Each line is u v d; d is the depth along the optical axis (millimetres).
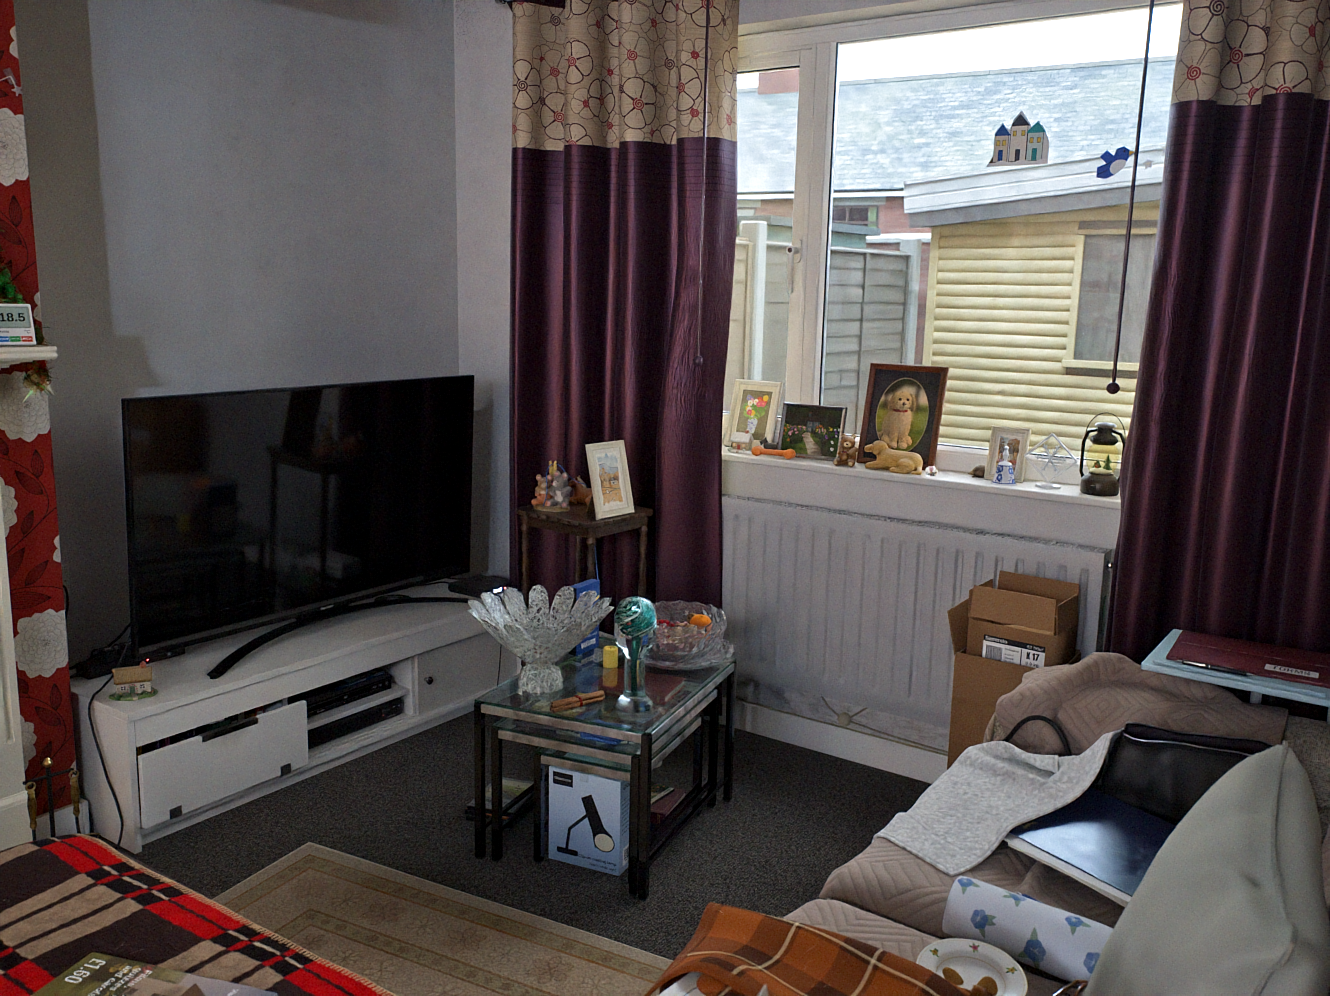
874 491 3264
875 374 3357
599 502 3228
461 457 3755
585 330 3613
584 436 3662
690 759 3401
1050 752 2295
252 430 3089
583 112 3491
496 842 2769
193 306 3285
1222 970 972
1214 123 2579
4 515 2622
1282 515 2641
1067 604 2717
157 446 2874
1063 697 2335
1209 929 1018
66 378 3018
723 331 3391
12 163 2545
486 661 3764
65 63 2922
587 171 3531
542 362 3820
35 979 1508
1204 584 2609
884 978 1354
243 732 2979
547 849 2846
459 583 3815
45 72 2886
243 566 3140
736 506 3415
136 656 2928
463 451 3758
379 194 3775
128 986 1484
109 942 1591
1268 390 2524
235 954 1563
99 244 3045
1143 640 2692
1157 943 1073
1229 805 1199
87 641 3154
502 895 2630
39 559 2698
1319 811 2098
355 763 3326
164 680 2949
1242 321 2507
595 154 3537
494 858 2780
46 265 2943
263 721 3025
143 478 2858
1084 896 1790
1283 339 2574
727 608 3484
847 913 1736
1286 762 1267
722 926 1460
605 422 3733
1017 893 1771
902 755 3312
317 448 3275
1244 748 1997
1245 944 965
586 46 3455
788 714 3523
